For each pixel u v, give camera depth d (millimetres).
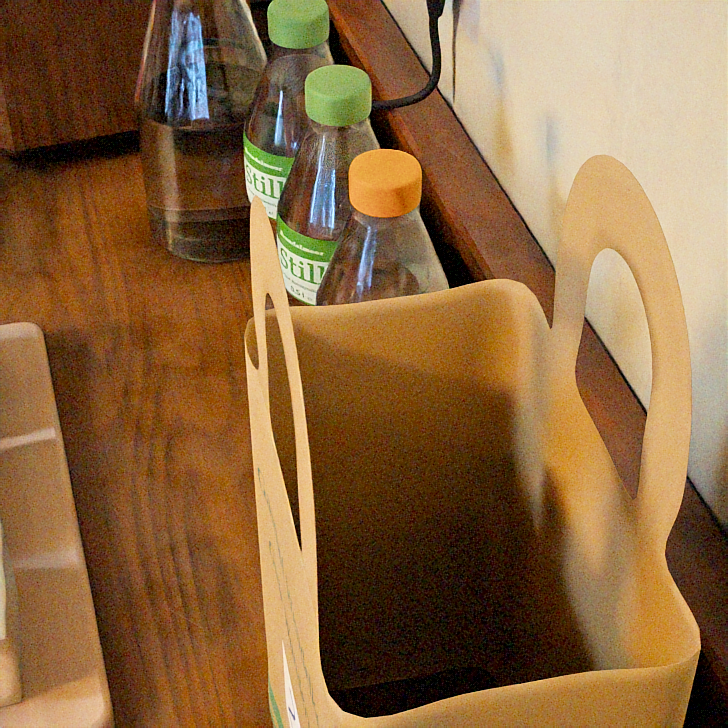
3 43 979
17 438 822
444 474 627
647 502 459
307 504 416
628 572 487
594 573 527
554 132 774
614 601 507
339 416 591
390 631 689
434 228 973
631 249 442
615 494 490
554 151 779
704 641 609
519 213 853
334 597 665
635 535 475
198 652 727
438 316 568
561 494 555
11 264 977
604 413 716
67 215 1020
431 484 629
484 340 584
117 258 981
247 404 868
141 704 703
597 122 715
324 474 612
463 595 686
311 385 579
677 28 613
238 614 745
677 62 619
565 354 524
